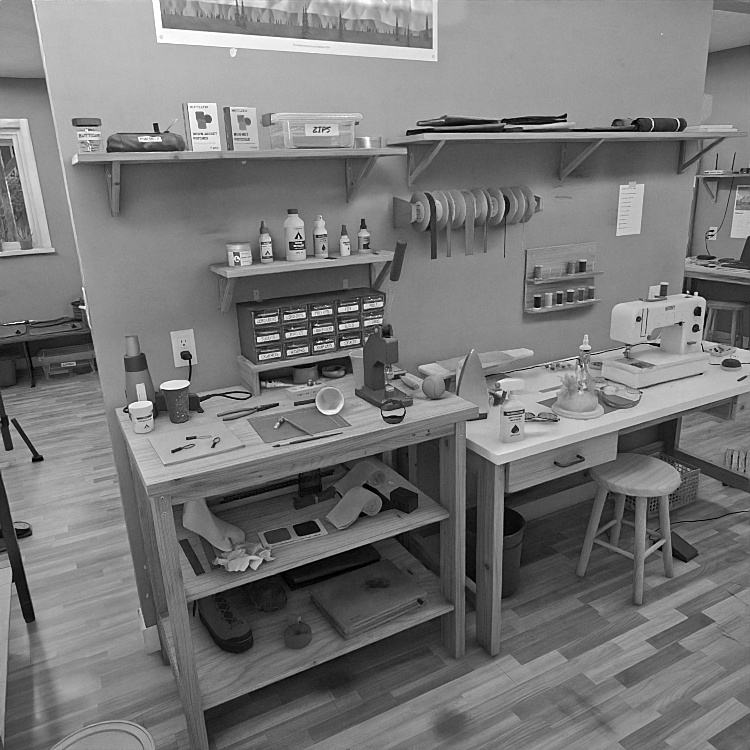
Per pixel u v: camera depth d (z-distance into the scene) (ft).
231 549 5.889
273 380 6.747
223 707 6.397
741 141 17.186
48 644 7.383
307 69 6.413
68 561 9.015
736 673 6.564
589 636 7.166
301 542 6.018
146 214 6.046
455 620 6.753
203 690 5.726
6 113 17.174
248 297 6.719
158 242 6.159
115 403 6.350
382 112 6.904
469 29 7.142
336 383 6.796
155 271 6.213
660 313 7.680
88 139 5.263
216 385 6.796
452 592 6.701
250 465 5.005
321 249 6.583
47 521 10.128
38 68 16.071
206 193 6.255
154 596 6.703
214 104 5.737
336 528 6.234
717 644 6.970
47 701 6.561
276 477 5.316
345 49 6.539
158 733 6.124
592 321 9.224
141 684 6.735
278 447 5.222
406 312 7.691
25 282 18.388
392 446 5.801
